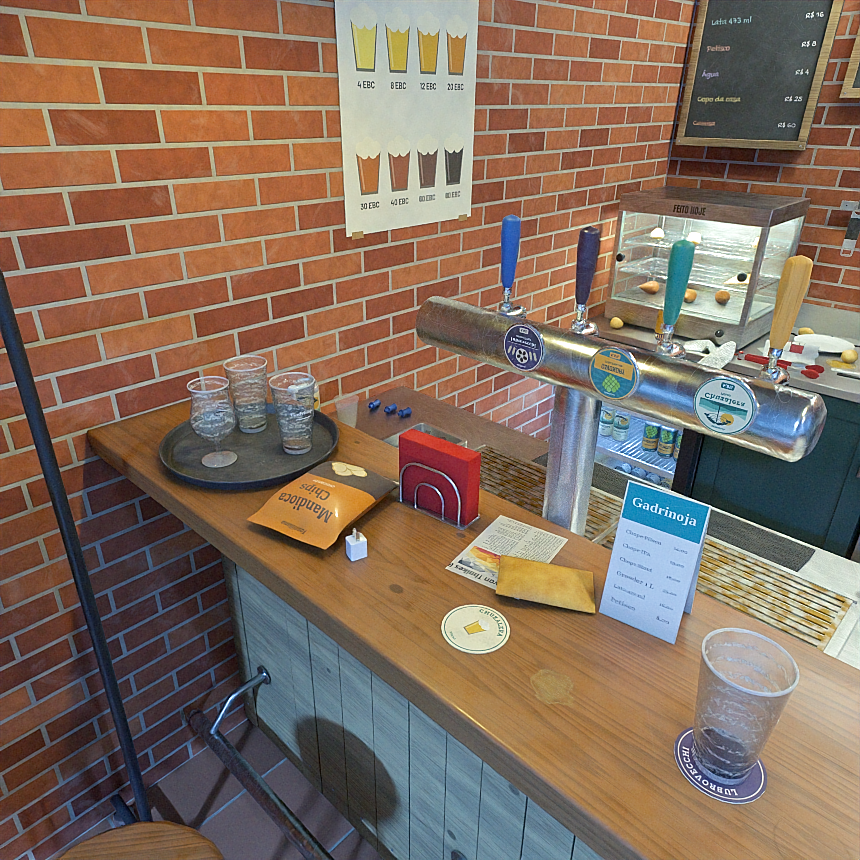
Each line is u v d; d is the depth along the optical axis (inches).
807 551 53.26
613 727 30.47
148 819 60.61
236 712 80.49
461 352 46.57
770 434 33.35
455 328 45.86
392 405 76.06
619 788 27.85
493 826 50.65
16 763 61.80
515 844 49.34
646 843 25.88
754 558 50.82
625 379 37.61
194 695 74.73
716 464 101.07
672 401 36.38
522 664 33.70
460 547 42.30
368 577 39.57
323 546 40.95
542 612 37.09
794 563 51.85
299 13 58.38
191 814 71.69
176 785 74.60
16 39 44.98
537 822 46.61
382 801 62.84
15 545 55.27
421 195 75.19
